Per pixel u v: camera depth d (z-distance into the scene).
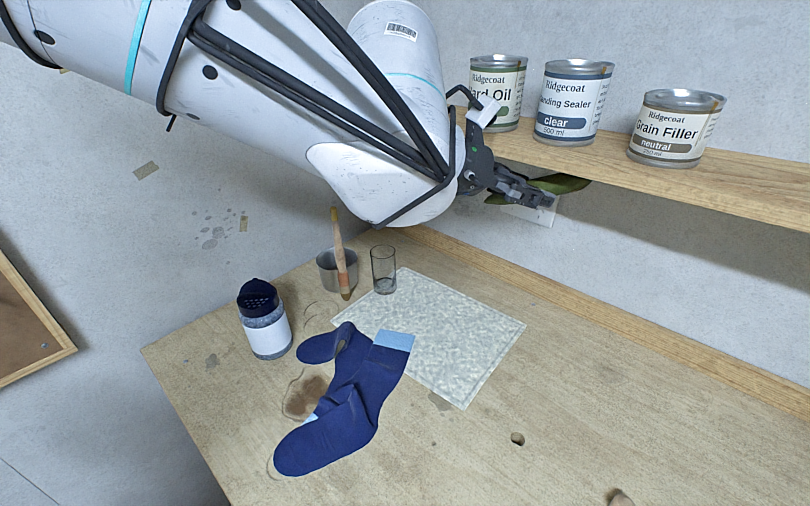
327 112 0.223
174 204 0.672
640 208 0.594
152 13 0.185
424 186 0.288
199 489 0.981
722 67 0.460
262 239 0.835
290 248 0.902
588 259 0.694
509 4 0.598
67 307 0.611
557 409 0.575
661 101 0.415
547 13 0.567
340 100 0.244
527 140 0.543
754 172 0.423
